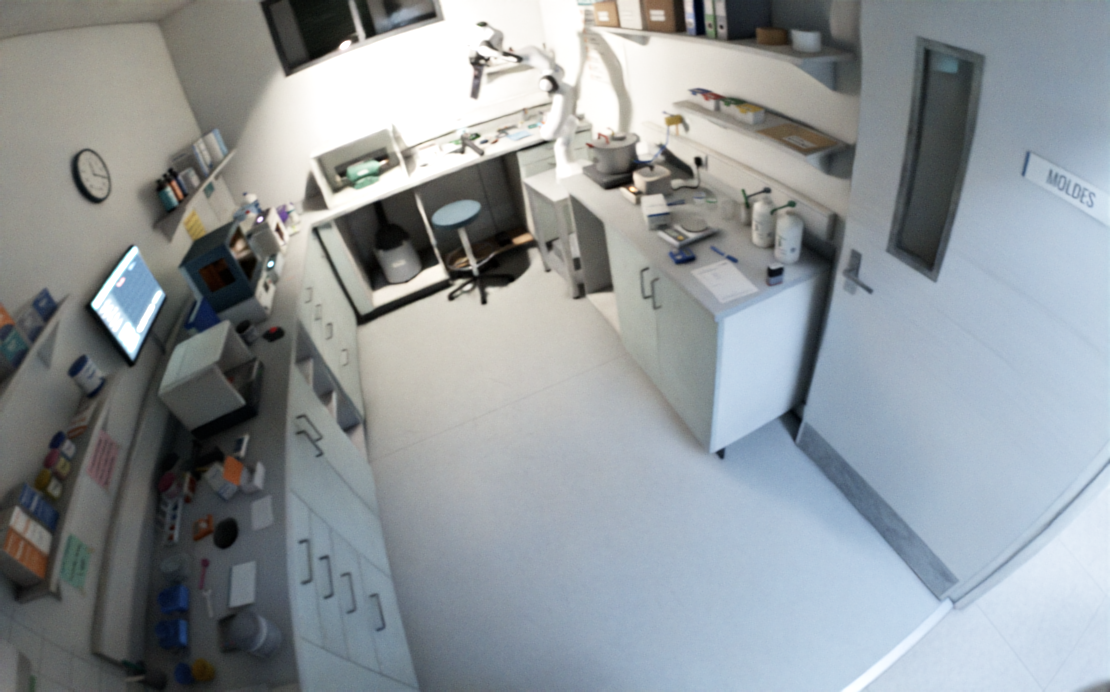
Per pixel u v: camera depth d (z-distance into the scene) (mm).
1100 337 645
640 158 2554
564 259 3010
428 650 1659
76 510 856
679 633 1585
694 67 1889
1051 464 842
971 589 1250
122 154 1564
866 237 1279
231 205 2914
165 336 1693
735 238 1823
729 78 1719
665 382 2246
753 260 1699
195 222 2269
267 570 1058
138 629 875
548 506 2106
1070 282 694
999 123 728
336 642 1115
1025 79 615
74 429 888
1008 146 732
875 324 1378
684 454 2186
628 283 2202
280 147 2924
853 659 1339
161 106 2018
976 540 1160
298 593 1068
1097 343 656
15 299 807
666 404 2424
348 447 2067
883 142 1071
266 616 955
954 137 951
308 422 1709
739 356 1703
